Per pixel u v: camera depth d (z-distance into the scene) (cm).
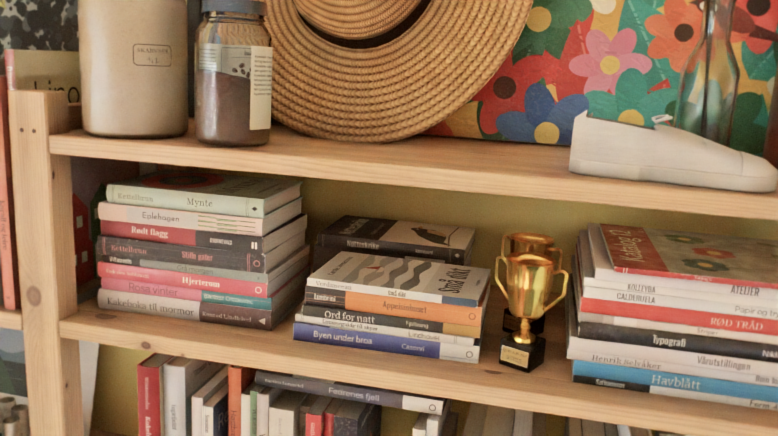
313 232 97.0
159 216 71.5
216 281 71.5
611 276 61.0
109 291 74.6
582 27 79.2
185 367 85.9
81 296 79.5
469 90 73.6
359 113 75.4
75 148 66.5
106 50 64.9
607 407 59.7
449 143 78.0
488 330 75.0
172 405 86.8
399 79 75.1
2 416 92.9
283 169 62.1
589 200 56.6
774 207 53.5
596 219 87.9
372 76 75.8
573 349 63.0
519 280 63.4
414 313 66.9
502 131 82.2
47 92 66.5
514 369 65.6
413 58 75.2
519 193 57.8
